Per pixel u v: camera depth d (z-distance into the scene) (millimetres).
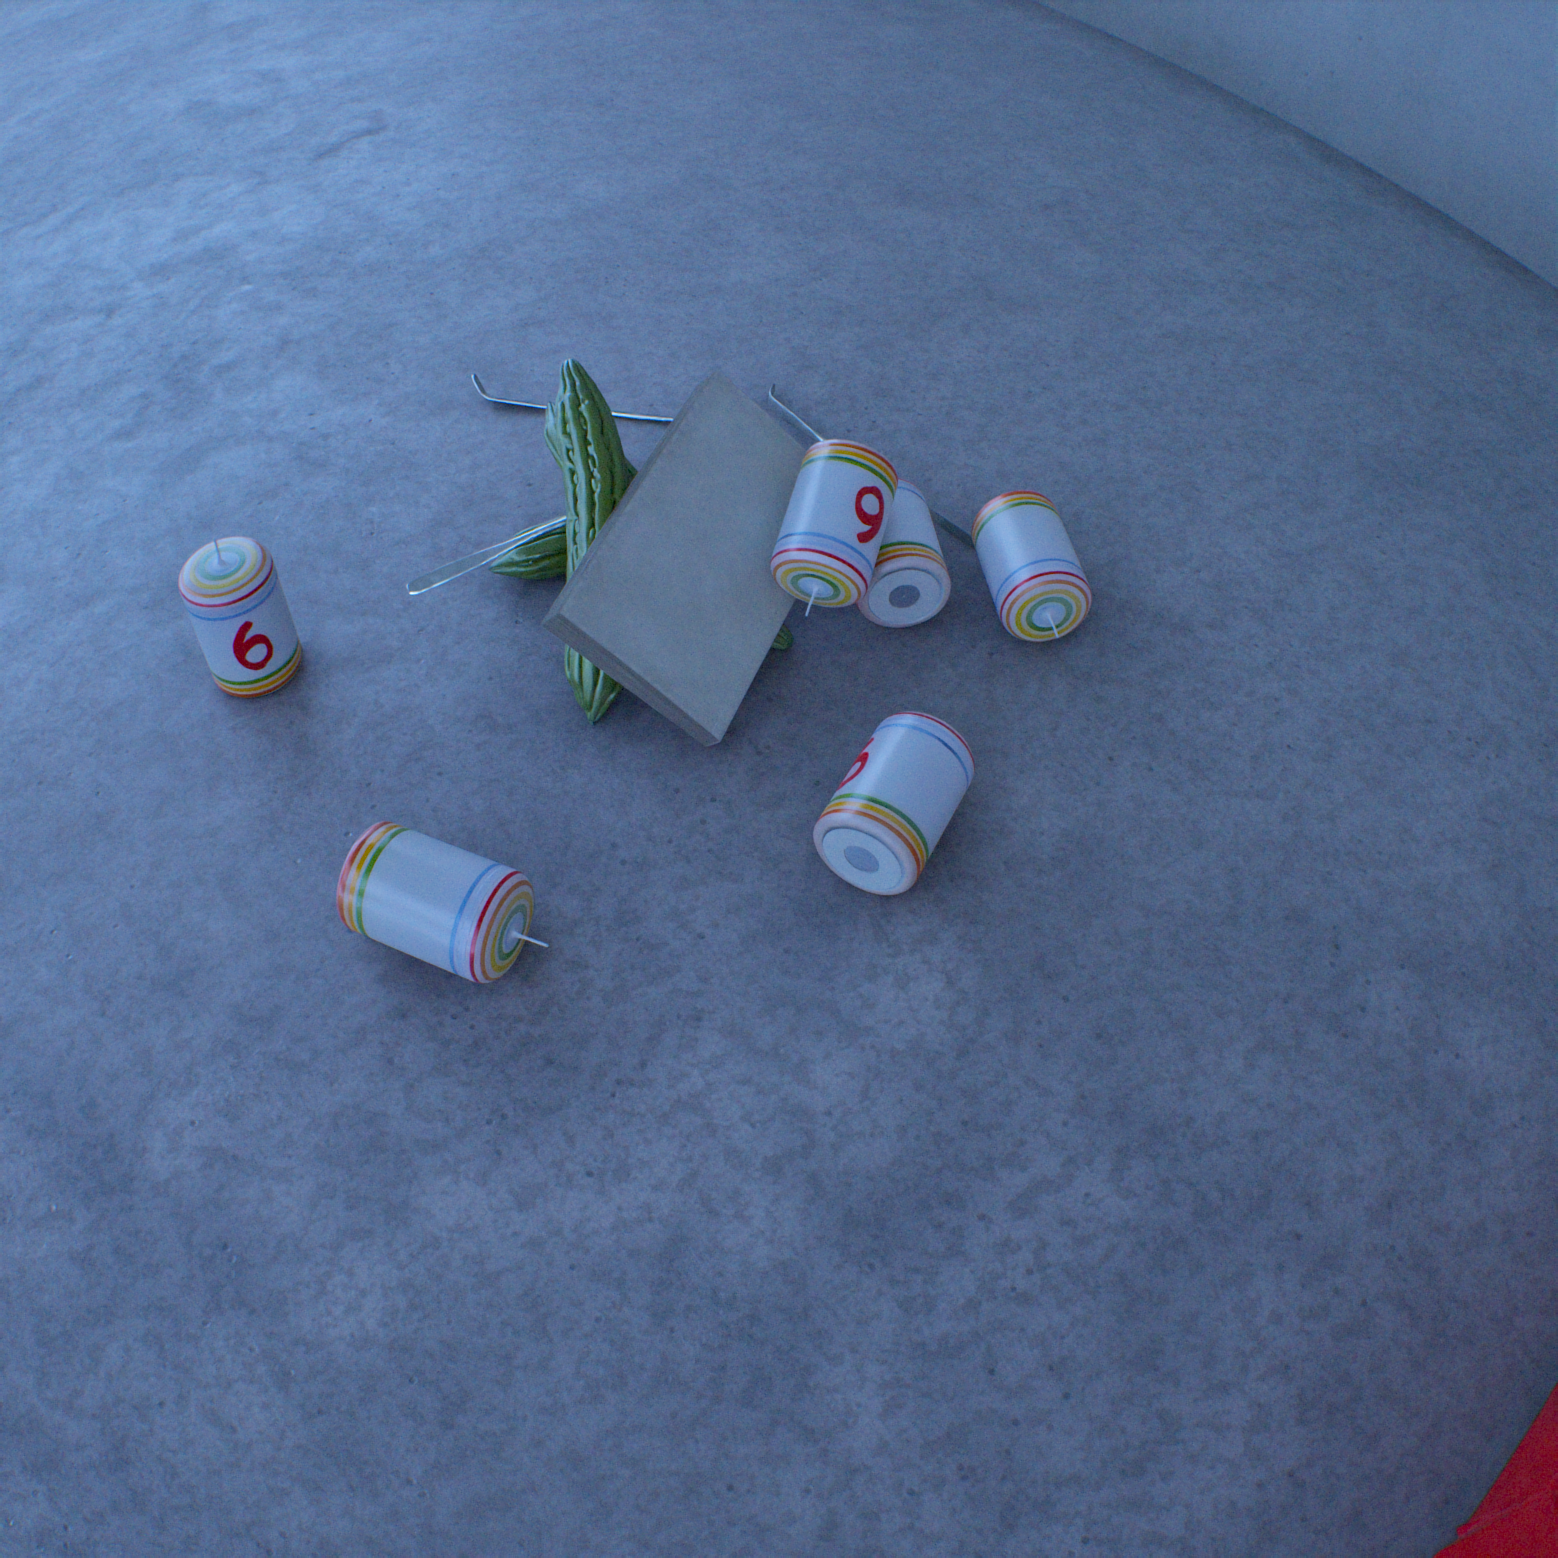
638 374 873
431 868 547
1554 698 715
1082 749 672
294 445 817
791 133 1149
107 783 634
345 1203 503
